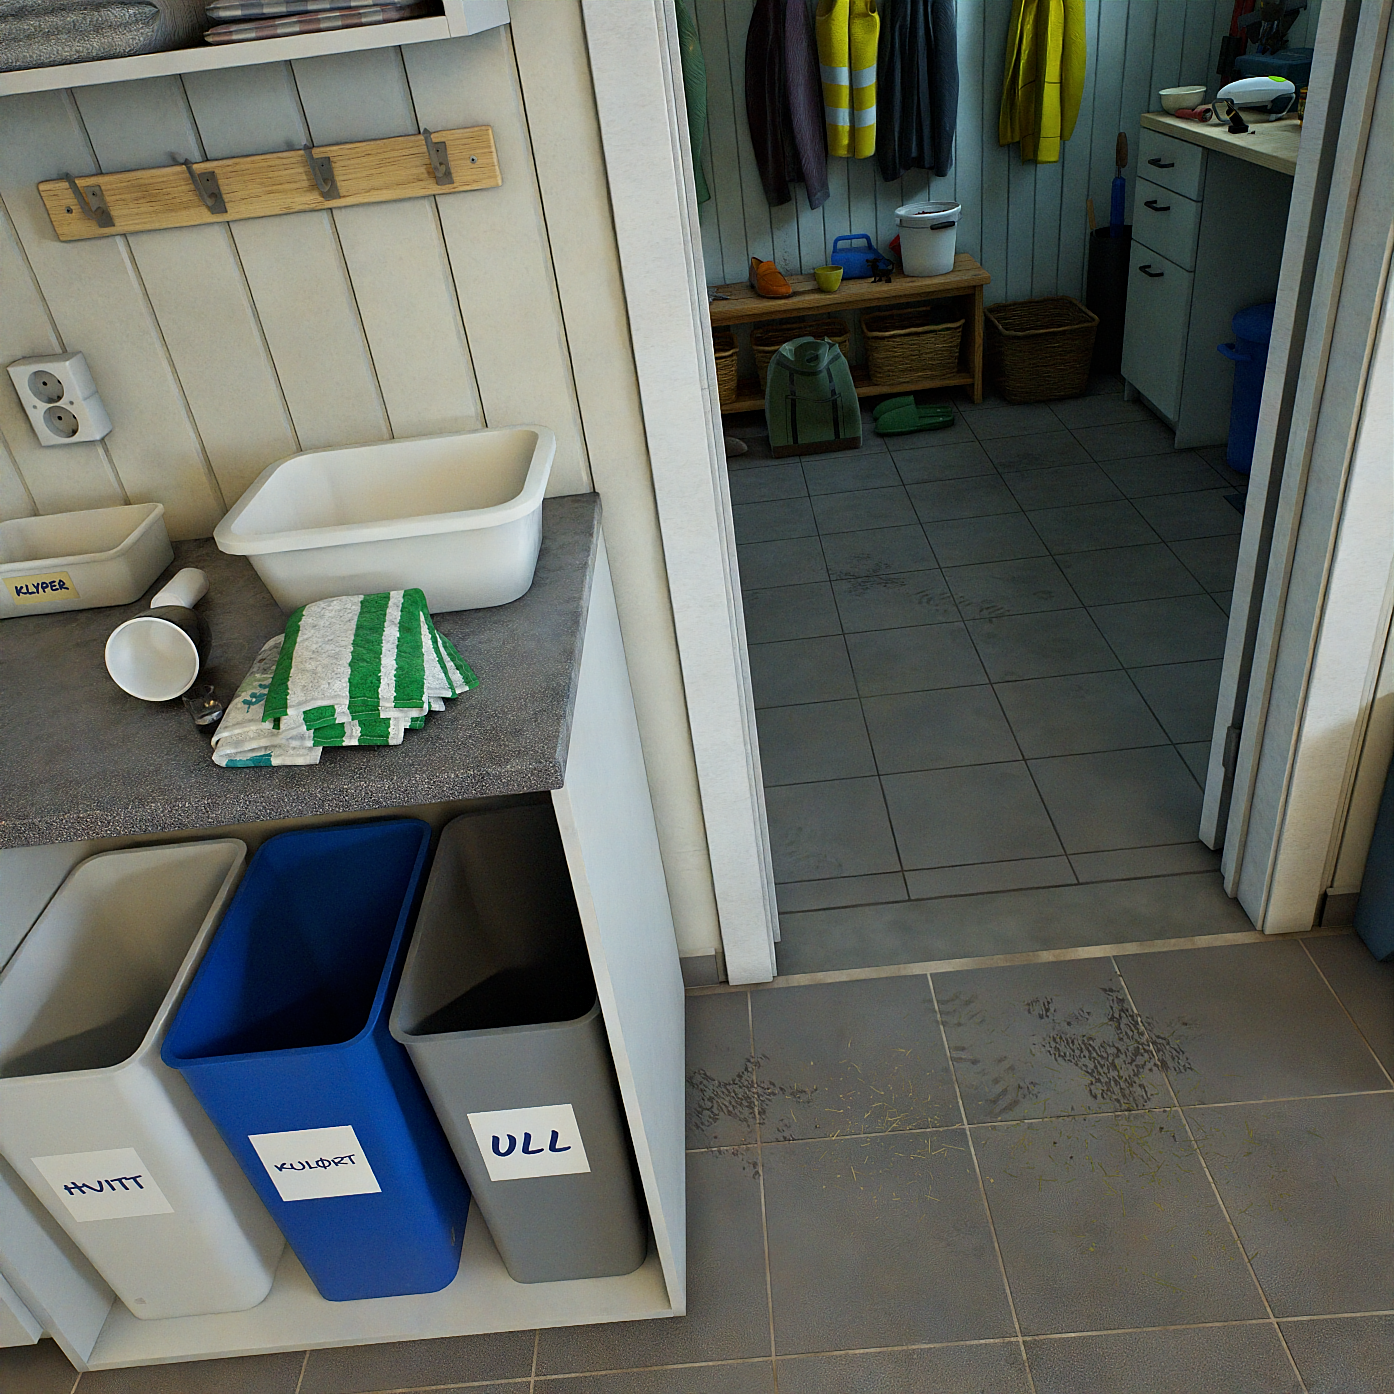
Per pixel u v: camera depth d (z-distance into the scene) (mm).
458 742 1012
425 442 1352
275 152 1258
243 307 1349
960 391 4317
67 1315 1477
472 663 1130
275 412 1416
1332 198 1439
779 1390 1386
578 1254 1479
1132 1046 1742
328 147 1247
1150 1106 1652
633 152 1258
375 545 1170
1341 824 1795
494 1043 1247
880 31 3871
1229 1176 1549
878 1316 1446
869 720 2553
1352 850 1818
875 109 3891
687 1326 1464
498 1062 1265
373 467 1364
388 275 1333
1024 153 4040
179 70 974
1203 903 1972
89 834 999
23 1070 1409
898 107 3888
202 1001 1351
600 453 1450
